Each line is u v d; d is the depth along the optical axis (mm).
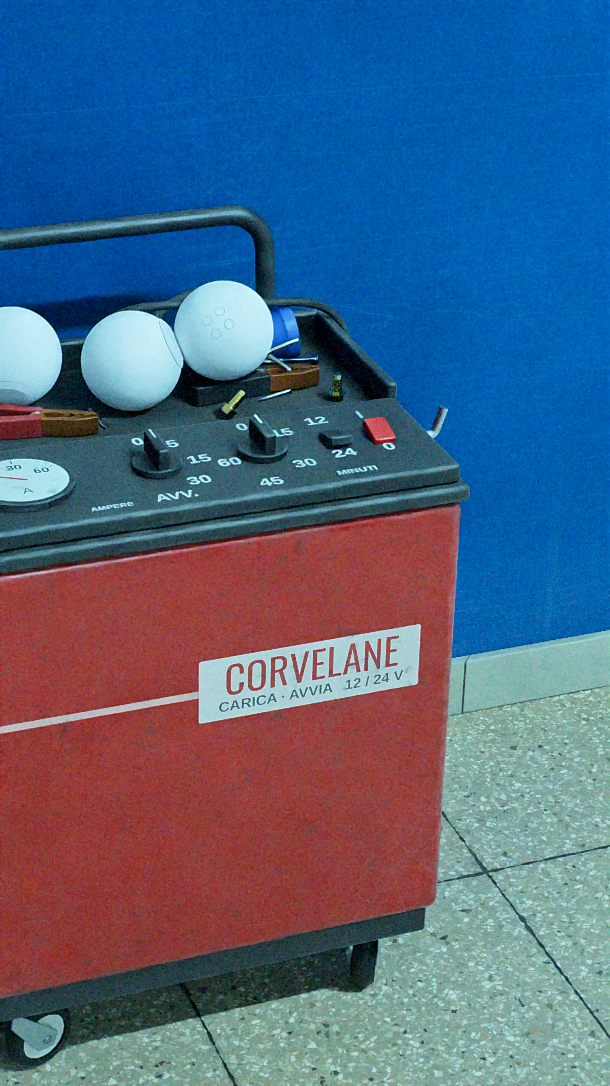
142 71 2519
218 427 2287
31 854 2247
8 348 2301
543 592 3037
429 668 2319
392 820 2390
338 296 2730
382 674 2301
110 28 2485
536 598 3037
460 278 2779
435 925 2664
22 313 2326
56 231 2427
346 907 2421
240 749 2280
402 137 2667
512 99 2696
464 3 2619
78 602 2139
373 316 2759
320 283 2714
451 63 2647
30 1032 2398
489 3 2630
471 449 2895
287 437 2271
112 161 2554
